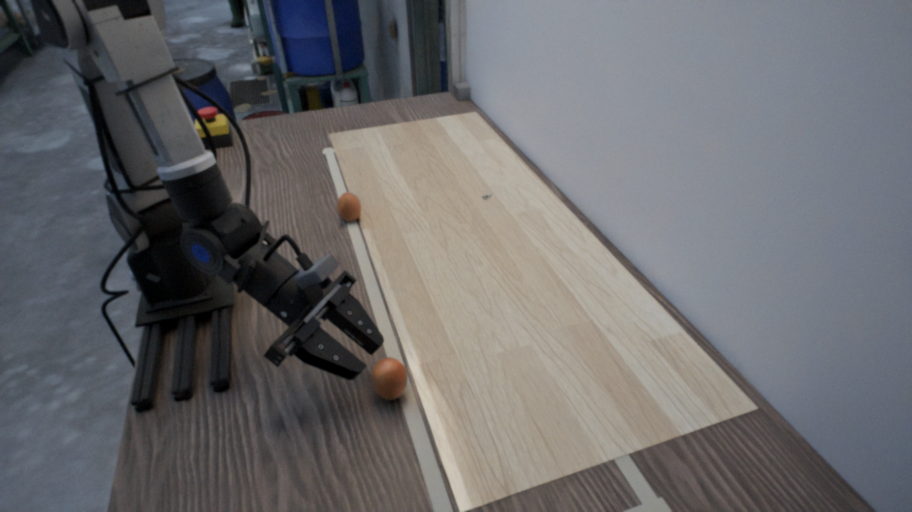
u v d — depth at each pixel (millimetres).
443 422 623
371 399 652
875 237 475
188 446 604
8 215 2528
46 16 476
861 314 503
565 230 933
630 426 615
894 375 485
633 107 767
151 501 553
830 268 523
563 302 785
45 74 4176
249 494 557
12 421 1600
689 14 628
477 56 1321
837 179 497
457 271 847
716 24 593
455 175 1098
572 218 963
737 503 542
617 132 819
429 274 842
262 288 592
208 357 710
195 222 578
